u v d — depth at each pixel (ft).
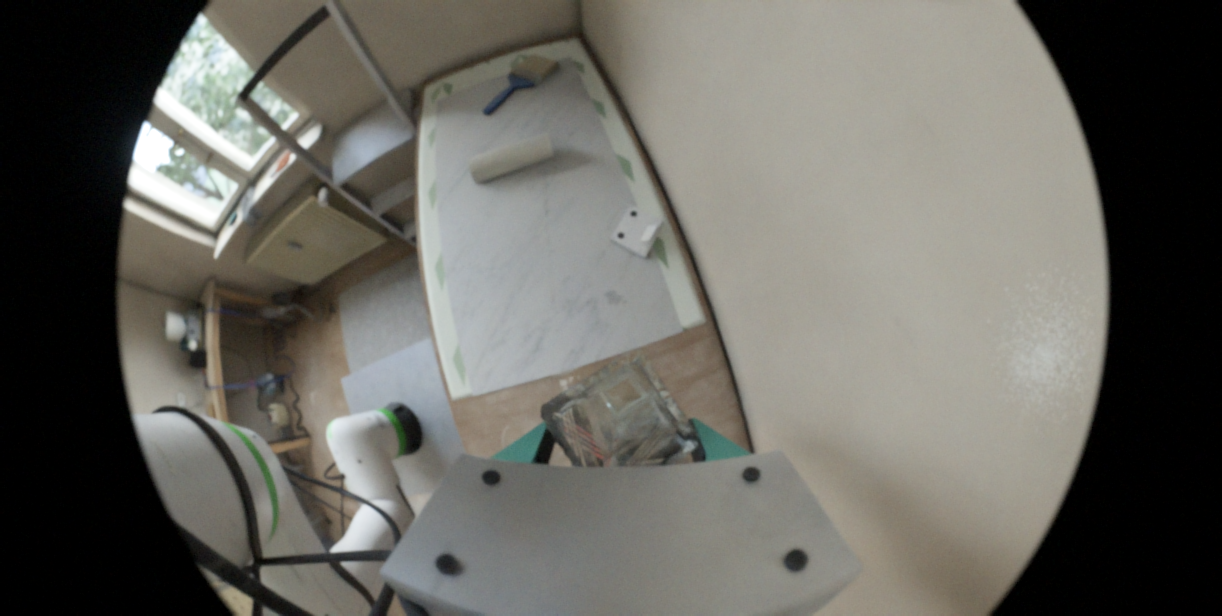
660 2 0.907
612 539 0.174
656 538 0.173
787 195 0.818
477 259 1.758
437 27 1.588
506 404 1.606
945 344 0.339
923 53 0.170
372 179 3.046
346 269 4.319
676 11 0.855
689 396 1.653
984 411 0.197
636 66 1.518
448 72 2.122
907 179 0.367
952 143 0.215
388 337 4.133
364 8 0.928
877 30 0.237
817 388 0.898
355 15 0.929
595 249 1.794
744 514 0.184
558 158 1.911
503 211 1.824
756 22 0.547
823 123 0.547
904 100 0.283
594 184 1.878
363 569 0.471
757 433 1.520
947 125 0.208
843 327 0.717
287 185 1.998
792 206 0.814
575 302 1.730
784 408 1.169
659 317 1.730
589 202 1.852
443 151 1.913
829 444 0.838
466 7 1.524
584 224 1.822
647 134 1.846
